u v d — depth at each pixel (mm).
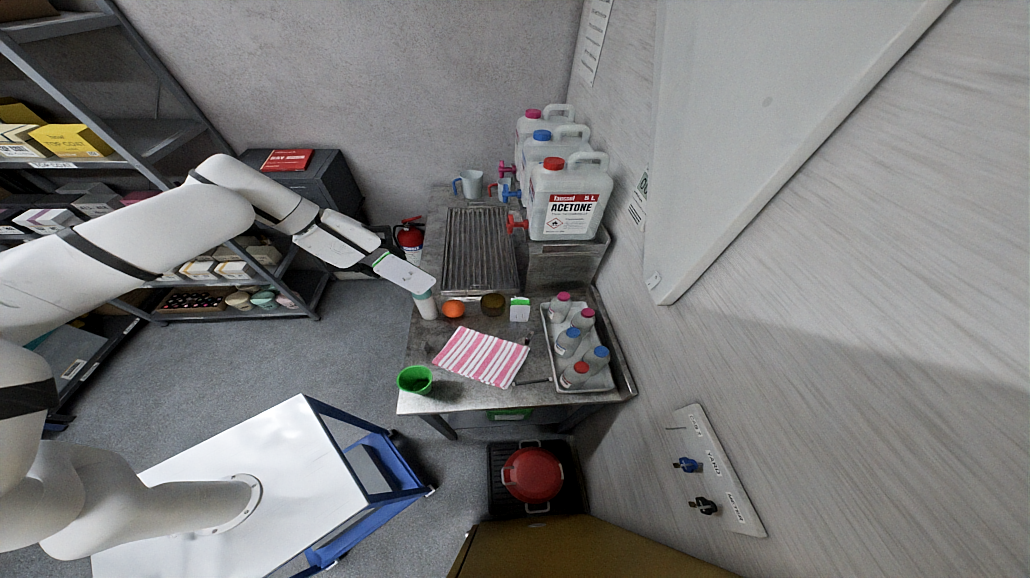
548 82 1233
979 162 232
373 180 1570
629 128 765
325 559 1072
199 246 345
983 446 237
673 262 553
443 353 912
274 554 608
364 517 1112
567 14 1053
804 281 364
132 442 1482
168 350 1822
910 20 247
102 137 922
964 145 238
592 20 952
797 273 372
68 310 306
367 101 1247
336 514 655
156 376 1711
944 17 245
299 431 765
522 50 1134
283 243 1817
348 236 529
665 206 560
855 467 323
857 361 316
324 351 1856
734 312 470
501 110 1314
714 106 429
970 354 241
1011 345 222
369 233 546
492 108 1304
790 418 391
